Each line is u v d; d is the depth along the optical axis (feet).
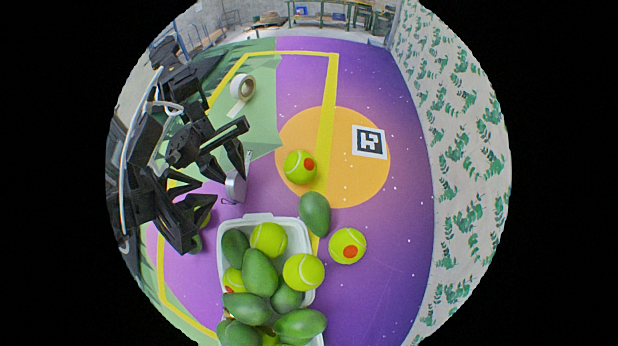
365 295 0.811
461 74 0.592
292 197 1.084
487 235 0.373
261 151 1.222
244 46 2.074
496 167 0.388
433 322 0.418
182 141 0.470
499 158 0.355
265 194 1.092
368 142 1.246
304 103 1.413
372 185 1.109
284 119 1.340
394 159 1.188
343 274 0.882
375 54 1.900
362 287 0.837
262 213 1.005
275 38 2.138
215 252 0.925
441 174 0.989
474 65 0.373
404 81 1.633
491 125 0.404
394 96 1.489
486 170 0.488
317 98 1.439
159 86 0.544
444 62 0.762
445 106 0.909
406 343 0.474
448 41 0.554
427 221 0.985
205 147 0.845
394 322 0.679
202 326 0.623
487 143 0.471
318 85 1.520
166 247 0.896
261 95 1.476
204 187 1.111
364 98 1.451
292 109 1.385
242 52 1.962
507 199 0.242
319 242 0.969
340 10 9.135
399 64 1.732
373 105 1.415
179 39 3.861
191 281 0.810
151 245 0.876
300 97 1.447
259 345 0.370
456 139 0.808
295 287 0.652
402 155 1.202
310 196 0.905
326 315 0.763
